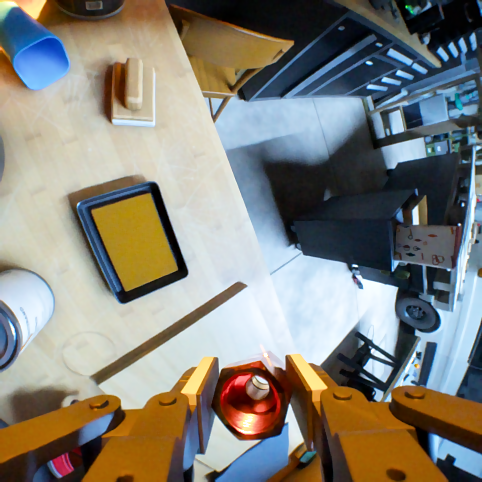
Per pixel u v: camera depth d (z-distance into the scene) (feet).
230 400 0.218
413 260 2.815
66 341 0.727
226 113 4.143
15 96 0.519
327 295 6.744
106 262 0.787
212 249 1.044
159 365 0.909
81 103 0.656
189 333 0.976
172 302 0.965
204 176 0.976
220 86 2.529
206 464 1.133
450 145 11.199
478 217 12.286
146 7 0.689
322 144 5.822
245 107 4.357
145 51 0.739
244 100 4.307
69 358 0.734
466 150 5.105
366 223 3.216
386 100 6.875
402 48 2.921
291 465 1.840
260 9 2.580
